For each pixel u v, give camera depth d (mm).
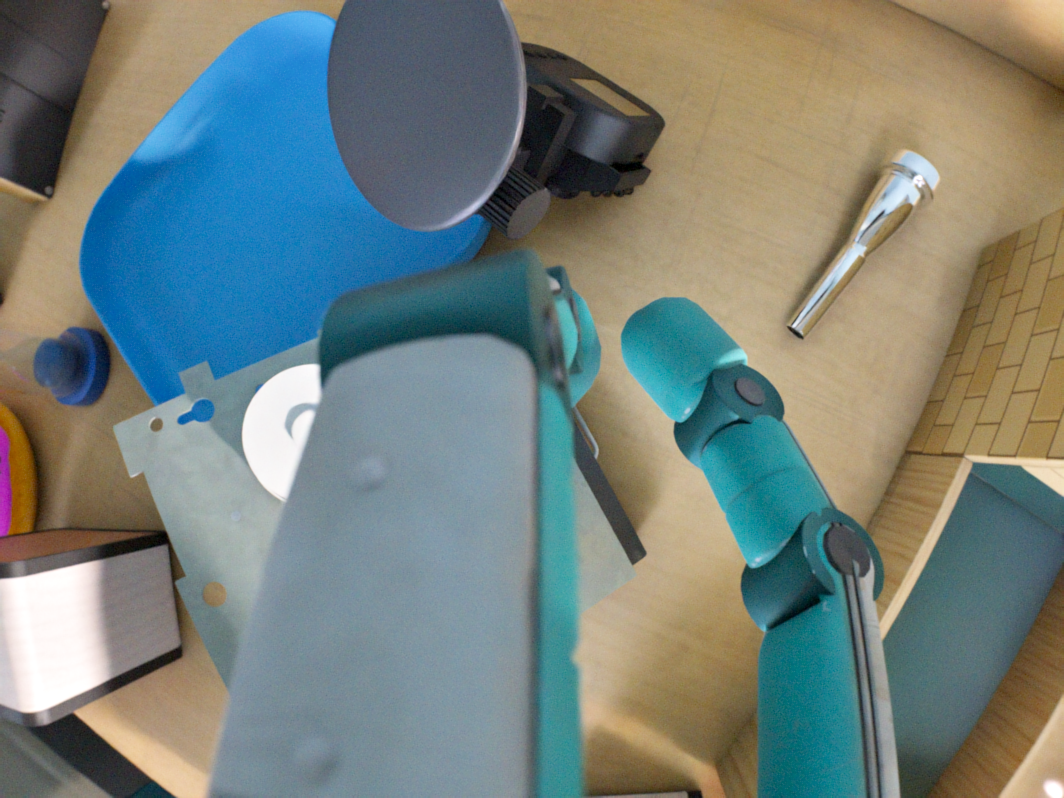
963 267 187
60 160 265
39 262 262
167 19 261
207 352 233
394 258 221
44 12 226
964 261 187
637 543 184
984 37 182
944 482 152
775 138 203
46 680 148
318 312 225
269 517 153
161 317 239
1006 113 185
